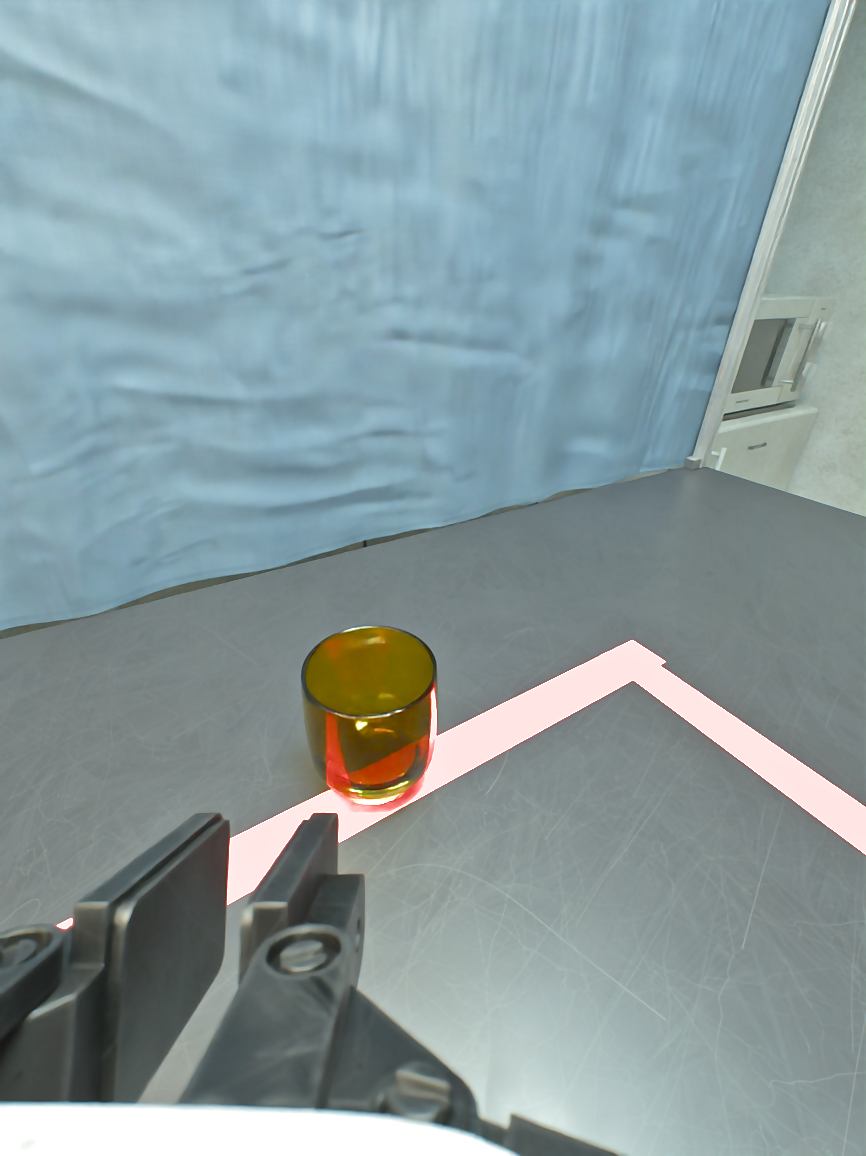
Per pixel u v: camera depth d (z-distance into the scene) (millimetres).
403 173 439
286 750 332
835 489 1467
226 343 422
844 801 305
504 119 455
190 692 377
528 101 461
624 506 693
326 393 490
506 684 388
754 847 280
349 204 431
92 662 404
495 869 268
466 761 326
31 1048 61
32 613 443
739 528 636
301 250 424
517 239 516
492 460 630
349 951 64
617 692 383
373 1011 61
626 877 265
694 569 546
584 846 279
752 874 267
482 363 557
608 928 244
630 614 471
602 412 695
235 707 365
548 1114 190
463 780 314
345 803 299
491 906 252
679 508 689
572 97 481
